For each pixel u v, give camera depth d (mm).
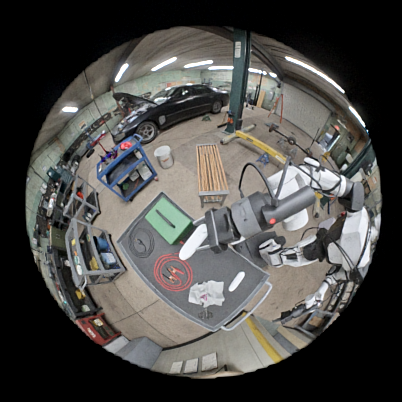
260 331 306
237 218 188
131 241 531
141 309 786
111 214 1499
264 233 1165
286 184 141
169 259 497
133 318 640
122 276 1027
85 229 814
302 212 133
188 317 314
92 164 2444
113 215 1490
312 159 214
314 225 1268
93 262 645
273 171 1832
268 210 139
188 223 464
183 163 1931
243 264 474
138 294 922
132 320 605
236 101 1516
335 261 124
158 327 633
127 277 1034
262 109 4629
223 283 433
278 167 1891
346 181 104
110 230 1362
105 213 1508
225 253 508
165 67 2048
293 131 3229
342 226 137
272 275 1028
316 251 283
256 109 4338
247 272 451
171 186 1705
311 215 1366
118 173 1191
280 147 2281
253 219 171
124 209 1541
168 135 2500
